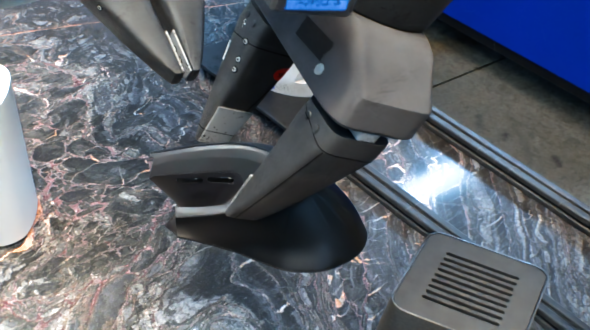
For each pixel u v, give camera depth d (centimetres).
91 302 63.6
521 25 213.1
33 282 64.5
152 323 62.6
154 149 78.6
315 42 32.6
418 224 73.1
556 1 201.1
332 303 66.0
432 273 47.1
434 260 47.9
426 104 31.8
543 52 212.1
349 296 66.7
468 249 48.9
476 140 82.2
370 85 30.3
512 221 75.8
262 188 35.6
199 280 66.4
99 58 89.5
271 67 40.1
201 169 40.6
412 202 73.8
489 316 45.0
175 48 43.6
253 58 39.4
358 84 30.1
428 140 84.1
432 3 31.8
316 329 63.8
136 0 42.6
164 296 64.8
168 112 83.3
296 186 34.8
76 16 95.7
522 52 217.4
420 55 32.2
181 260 67.9
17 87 83.9
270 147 40.3
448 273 47.6
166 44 42.6
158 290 65.2
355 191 76.8
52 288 64.3
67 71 87.0
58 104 82.4
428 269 47.3
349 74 30.4
